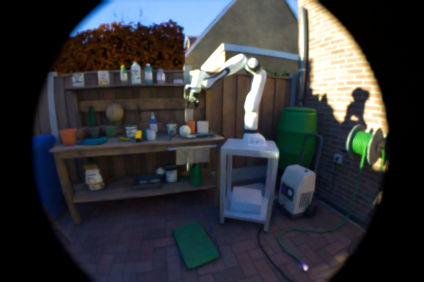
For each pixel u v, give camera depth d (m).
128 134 1.636
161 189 1.599
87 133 1.662
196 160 1.441
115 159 1.859
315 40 1.800
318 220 1.474
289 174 1.564
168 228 1.436
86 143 1.292
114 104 1.621
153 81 1.779
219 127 2.123
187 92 1.869
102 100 1.626
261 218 1.369
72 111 1.602
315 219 1.493
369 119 1.307
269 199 1.281
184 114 1.945
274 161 1.195
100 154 1.293
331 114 1.740
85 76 1.556
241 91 2.060
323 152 1.892
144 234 1.350
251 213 1.424
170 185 1.682
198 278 0.975
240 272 1.011
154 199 1.901
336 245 1.140
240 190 1.632
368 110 1.308
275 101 2.226
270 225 1.460
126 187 1.628
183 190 1.588
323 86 1.803
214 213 1.658
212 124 2.069
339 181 1.682
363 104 1.354
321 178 1.935
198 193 2.046
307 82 2.037
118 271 0.974
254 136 1.332
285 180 1.586
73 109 1.601
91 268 0.949
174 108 1.850
